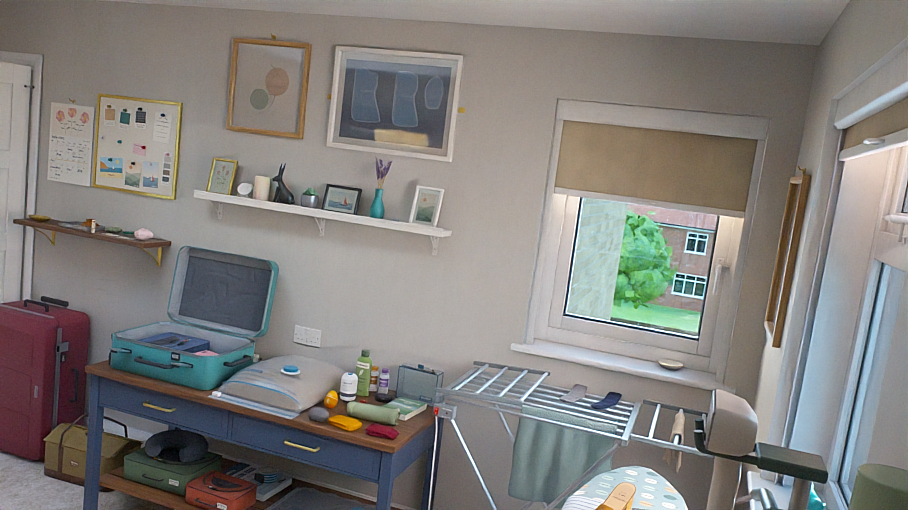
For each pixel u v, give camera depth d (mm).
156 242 3764
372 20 3394
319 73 3505
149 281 3938
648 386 3122
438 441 3381
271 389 3078
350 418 2998
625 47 3037
